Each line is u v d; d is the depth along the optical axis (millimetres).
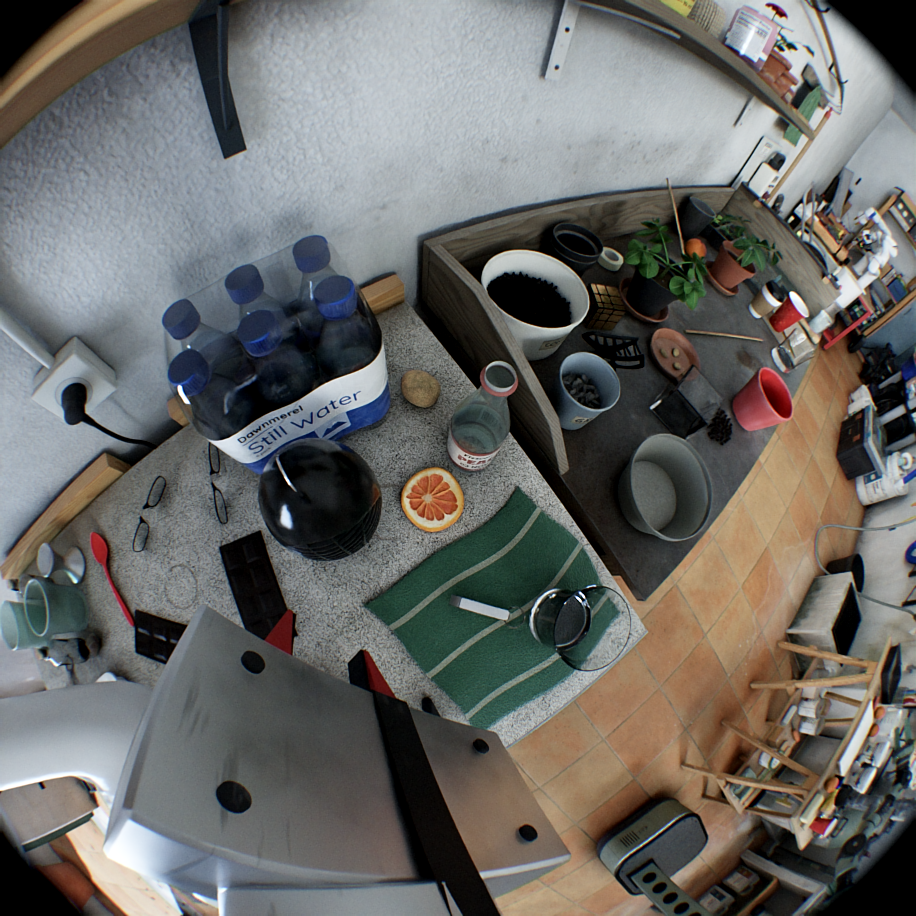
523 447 617
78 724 70
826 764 679
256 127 199
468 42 202
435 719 97
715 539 1378
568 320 509
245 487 403
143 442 385
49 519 311
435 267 461
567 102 325
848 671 838
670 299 520
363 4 124
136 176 159
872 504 1525
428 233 464
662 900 390
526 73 262
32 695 60
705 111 395
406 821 50
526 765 1028
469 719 339
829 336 1921
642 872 598
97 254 186
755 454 538
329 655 353
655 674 1170
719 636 1231
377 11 137
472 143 346
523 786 84
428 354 483
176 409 389
